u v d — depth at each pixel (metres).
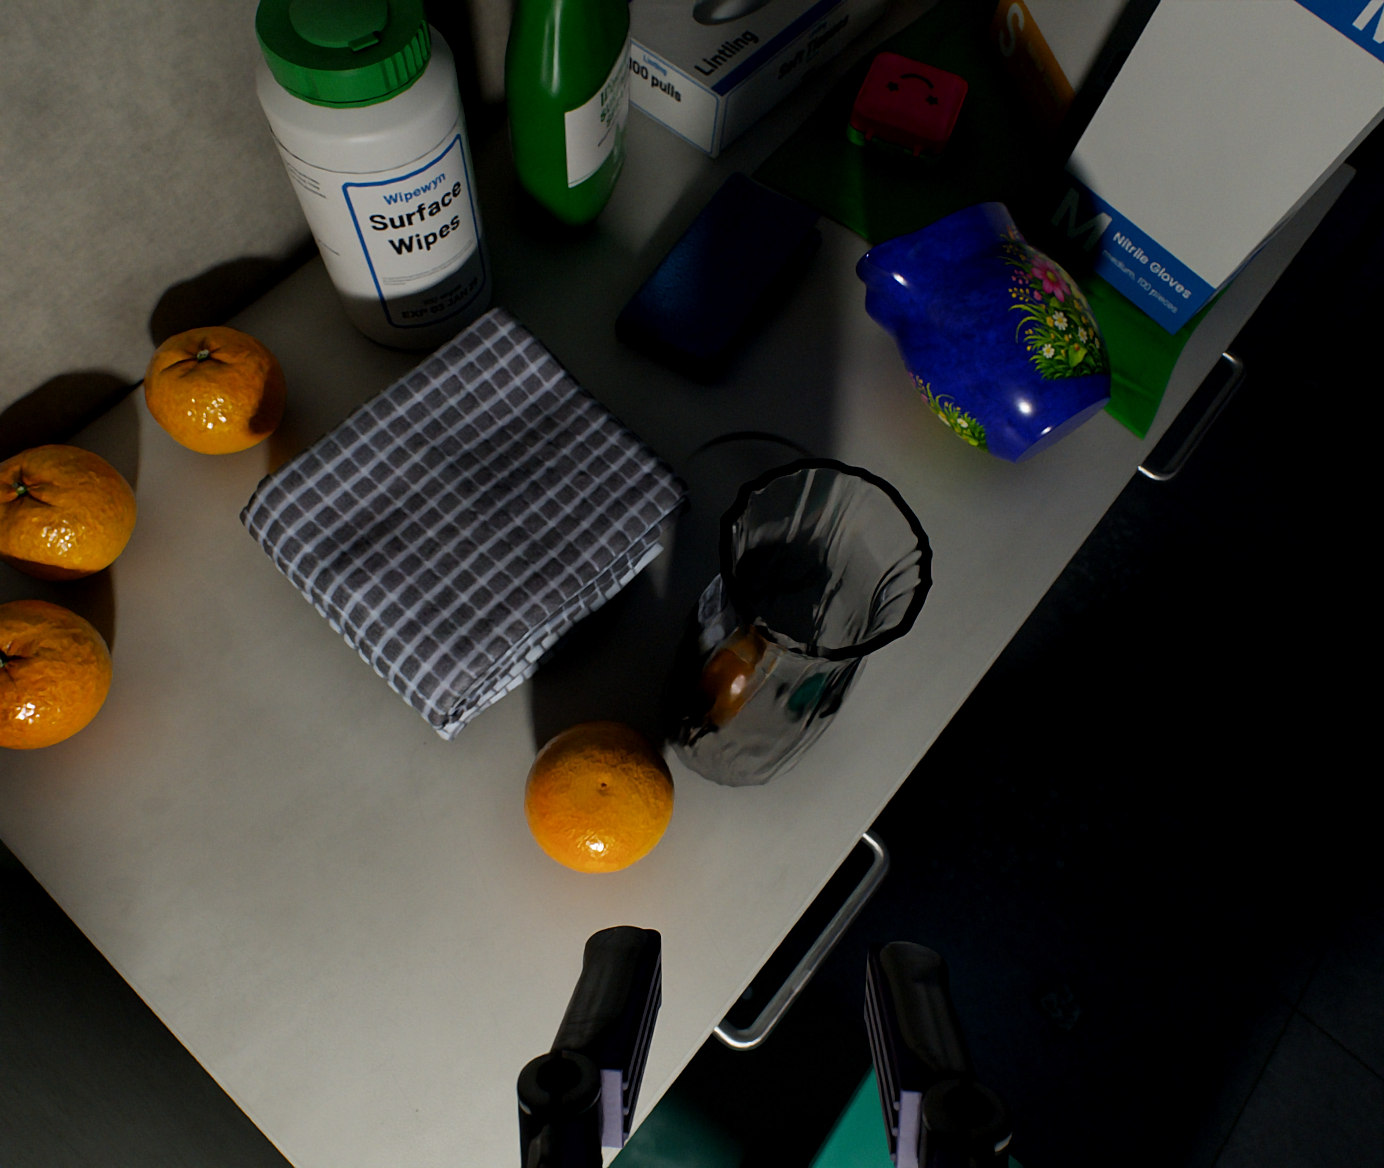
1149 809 1.347
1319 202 0.641
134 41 0.391
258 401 0.469
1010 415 0.471
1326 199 0.642
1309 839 1.348
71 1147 0.500
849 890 1.271
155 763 0.437
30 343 0.446
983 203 0.478
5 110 0.368
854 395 0.547
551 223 0.559
